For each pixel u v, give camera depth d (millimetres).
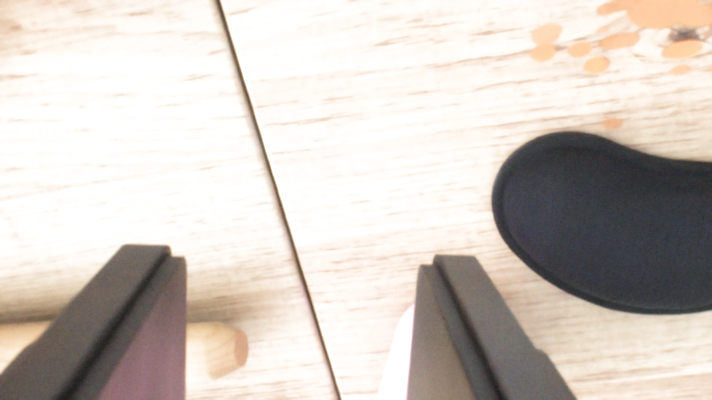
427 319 74
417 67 251
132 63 261
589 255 253
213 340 281
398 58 251
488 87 252
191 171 279
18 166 285
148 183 283
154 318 64
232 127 269
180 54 258
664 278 254
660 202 247
